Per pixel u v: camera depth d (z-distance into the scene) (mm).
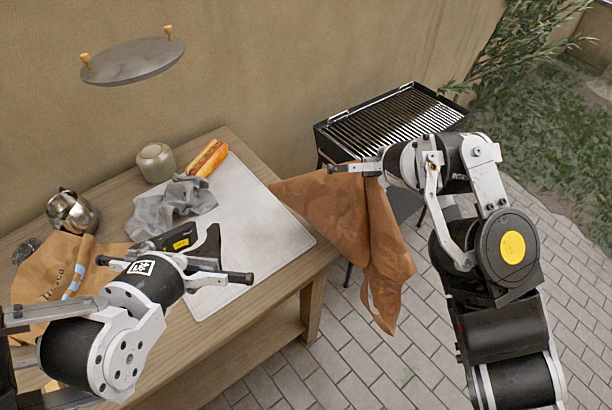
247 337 1061
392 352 1263
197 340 536
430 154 221
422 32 1330
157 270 240
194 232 358
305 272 631
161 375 492
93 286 581
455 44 1602
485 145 220
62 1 480
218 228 342
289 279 620
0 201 625
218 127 967
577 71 3379
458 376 1190
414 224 1707
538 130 2351
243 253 652
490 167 218
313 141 1352
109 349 165
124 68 433
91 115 674
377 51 1222
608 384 1105
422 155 226
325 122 1038
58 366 156
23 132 580
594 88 3061
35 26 474
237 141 900
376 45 1192
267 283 614
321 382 1185
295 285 612
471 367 250
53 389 438
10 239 657
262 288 606
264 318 1108
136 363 186
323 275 771
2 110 521
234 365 998
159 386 492
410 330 1324
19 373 463
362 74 1261
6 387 130
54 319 155
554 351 212
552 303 1388
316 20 927
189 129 899
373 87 1375
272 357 1246
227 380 965
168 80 754
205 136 916
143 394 472
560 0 2282
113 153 779
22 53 487
